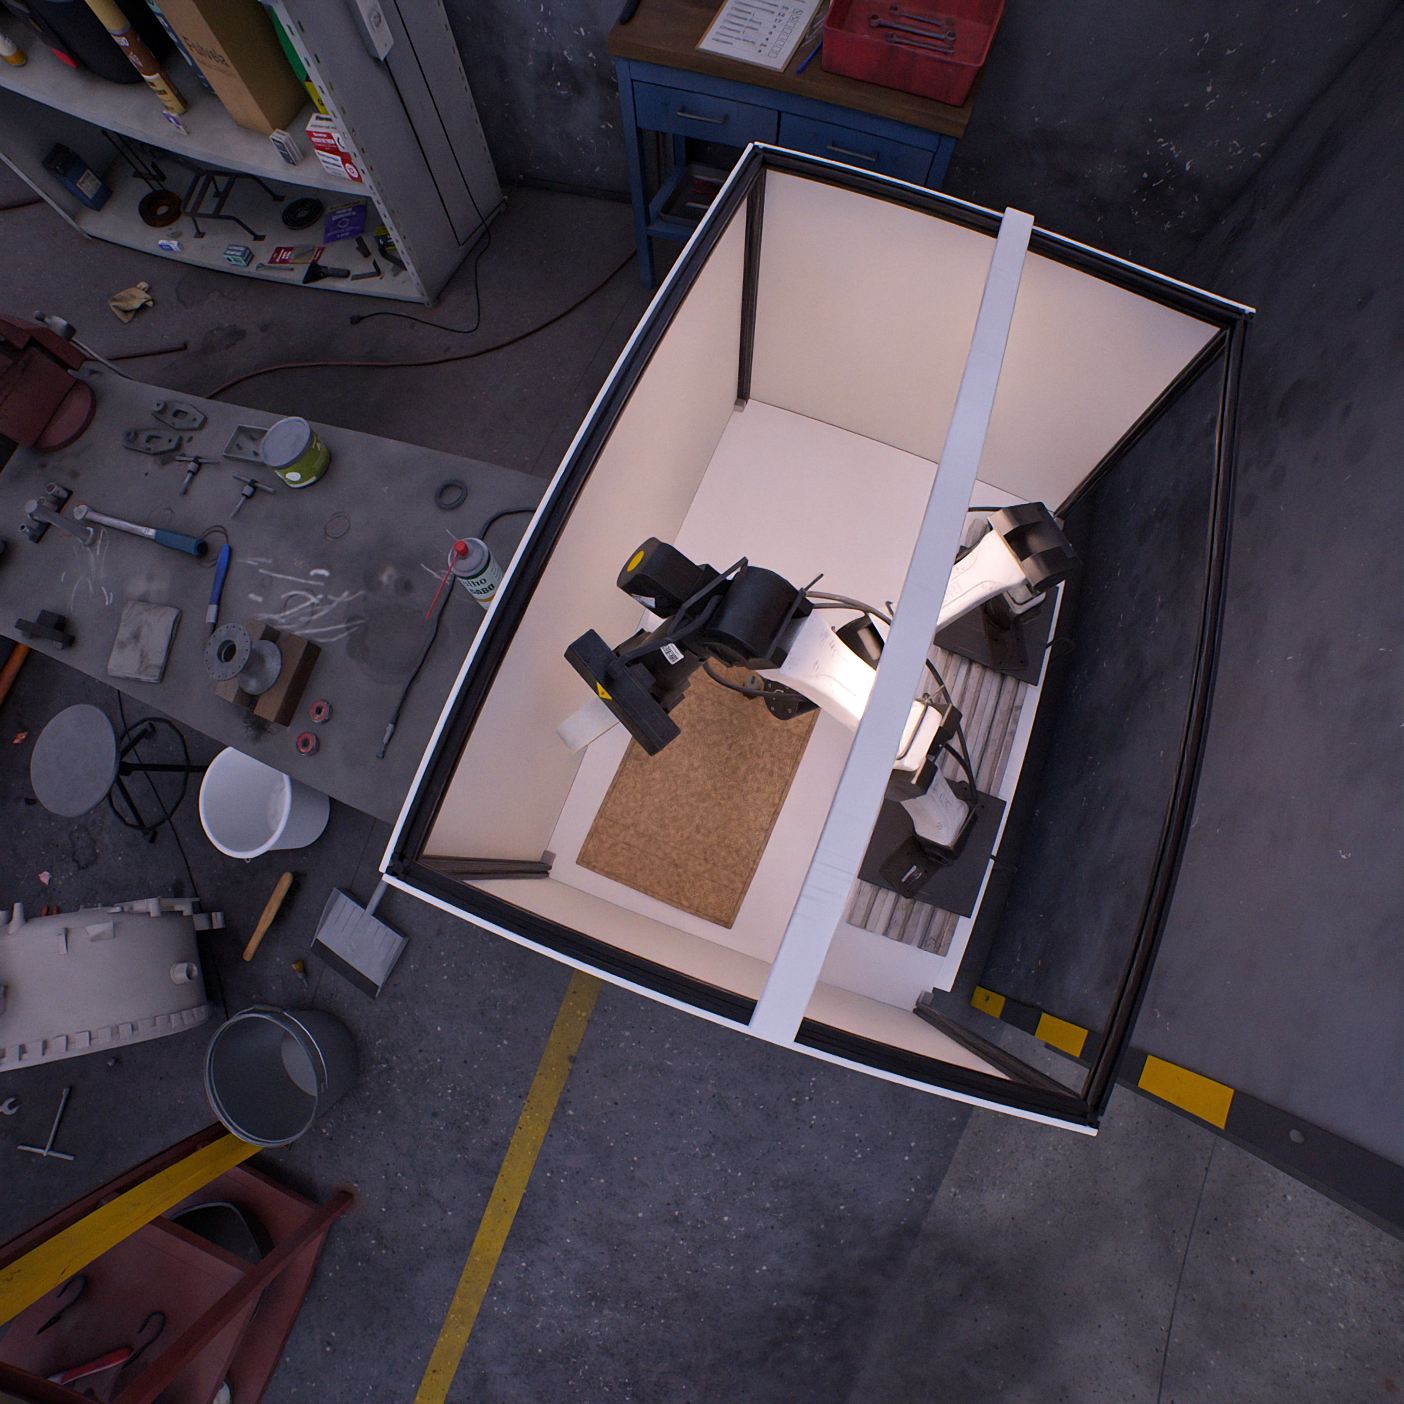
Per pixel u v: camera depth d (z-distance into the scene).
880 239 0.791
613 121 1.894
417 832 0.563
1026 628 1.114
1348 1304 1.522
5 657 1.860
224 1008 1.721
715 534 1.201
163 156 2.302
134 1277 1.218
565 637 0.820
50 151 2.142
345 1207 1.582
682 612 0.607
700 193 1.885
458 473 1.095
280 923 1.773
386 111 1.555
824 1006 0.793
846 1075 1.682
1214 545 0.605
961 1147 1.633
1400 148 1.023
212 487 1.110
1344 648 0.794
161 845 1.818
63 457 1.139
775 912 1.084
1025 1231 1.578
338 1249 1.596
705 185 1.900
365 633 1.045
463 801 0.686
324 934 1.763
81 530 1.071
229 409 1.144
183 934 1.550
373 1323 1.556
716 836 1.103
